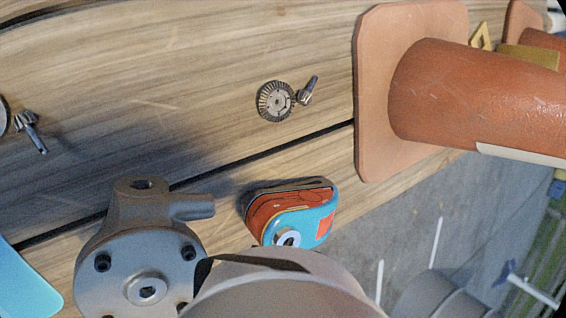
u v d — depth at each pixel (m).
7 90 0.141
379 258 1.685
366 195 0.344
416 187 1.612
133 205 0.142
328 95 0.260
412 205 1.662
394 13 0.251
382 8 0.242
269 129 0.241
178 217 0.152
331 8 0.230
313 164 0.281
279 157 0.257
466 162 1.866
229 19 0.193
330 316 0.059
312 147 0.273
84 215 0.188
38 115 0.154
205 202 0.161
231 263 0.112
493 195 2.452
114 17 0.158
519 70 0.201
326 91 0.258
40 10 0.142
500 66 0.212
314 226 0.219
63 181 0.174
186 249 0.144
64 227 0.194
